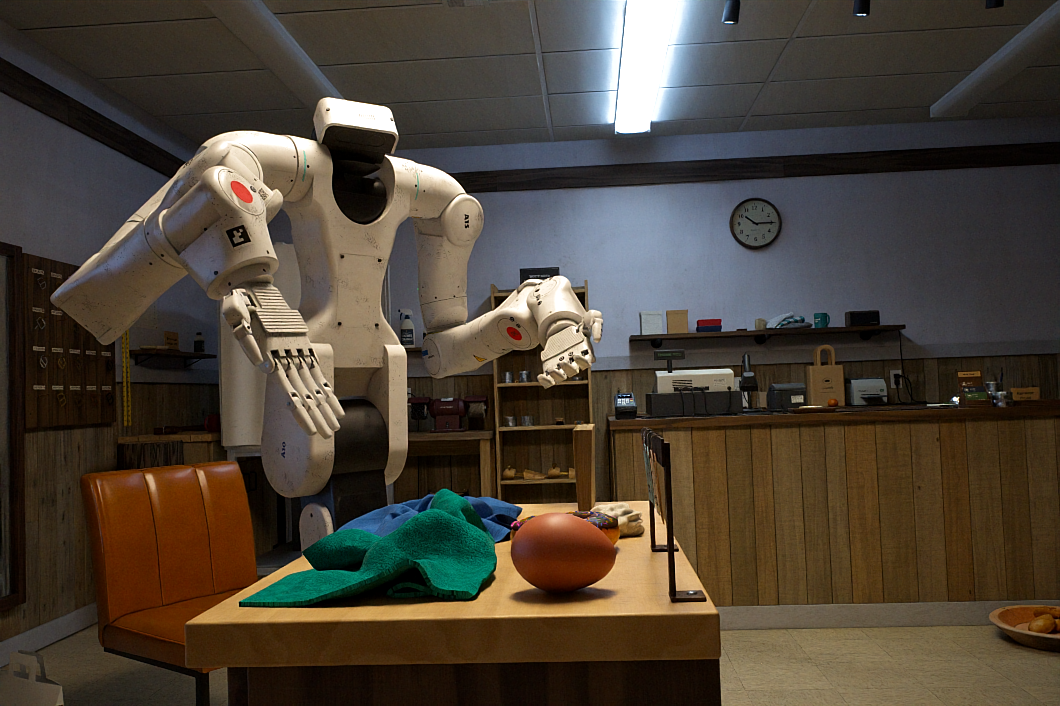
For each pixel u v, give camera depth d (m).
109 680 3.508
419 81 4.862
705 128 5.933
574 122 5.699
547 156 6.118
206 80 4.732
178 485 2.816
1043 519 3.855
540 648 0.615
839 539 3.908
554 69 4.754
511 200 6.122
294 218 1.483
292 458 1.448
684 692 0.619
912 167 5.938
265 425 1.506
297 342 0.941
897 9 4.141
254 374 4.601
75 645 4.047
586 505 1.058
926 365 5.904
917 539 3.887
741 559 3.929
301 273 1.513
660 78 4.948
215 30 4.104
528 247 6.101
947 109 5.479
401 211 1.545
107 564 2.583
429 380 6.108
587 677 0.624
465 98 5.166
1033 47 4.491
